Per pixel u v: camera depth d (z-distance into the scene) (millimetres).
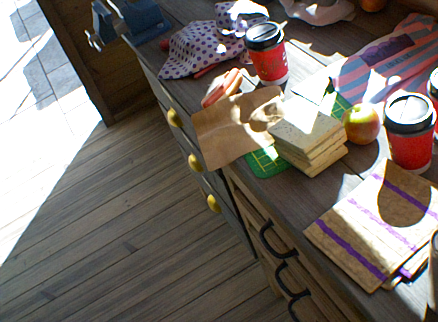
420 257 744
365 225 810
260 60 1108
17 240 2428
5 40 4250
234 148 1048
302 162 929
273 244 1268
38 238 2393
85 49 2621
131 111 2853
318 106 1061
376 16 1232
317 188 916
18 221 2525
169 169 2453
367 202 840
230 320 1801
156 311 1919
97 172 2602
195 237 2116
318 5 1235
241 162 1020
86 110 3046
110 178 2538
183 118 1496
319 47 1210
